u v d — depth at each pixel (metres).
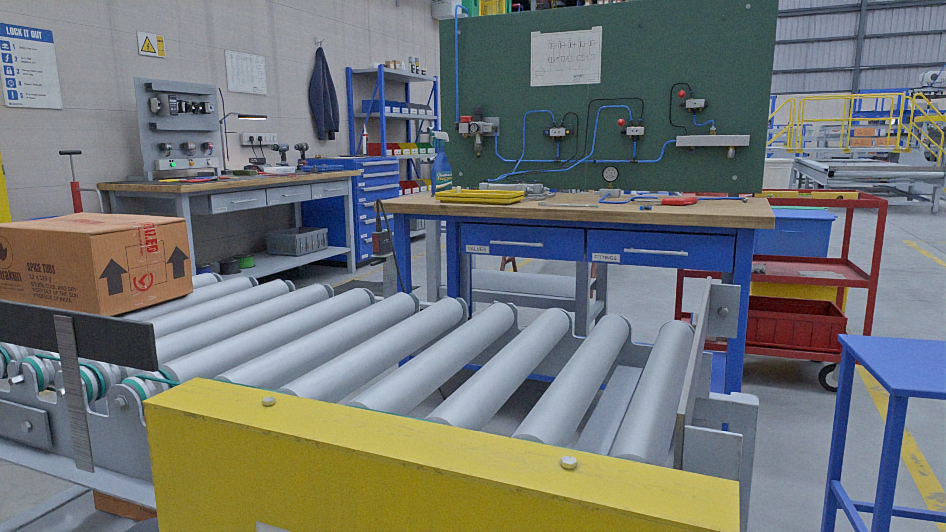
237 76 4.624
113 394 0.712
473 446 0.447
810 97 11.874
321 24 5.501
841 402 1.478
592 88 2.499
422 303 1.230
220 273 4.096
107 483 0.711
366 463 0.443
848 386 1.466
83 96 3.560
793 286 3.216
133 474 0.725
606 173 2.458
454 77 2.731
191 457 0.520
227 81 4.539
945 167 8.260
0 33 3.135
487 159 2.742
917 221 7.901
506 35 2.601
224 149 4.566
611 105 2.481
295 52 5.210
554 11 2.502
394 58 6.689
